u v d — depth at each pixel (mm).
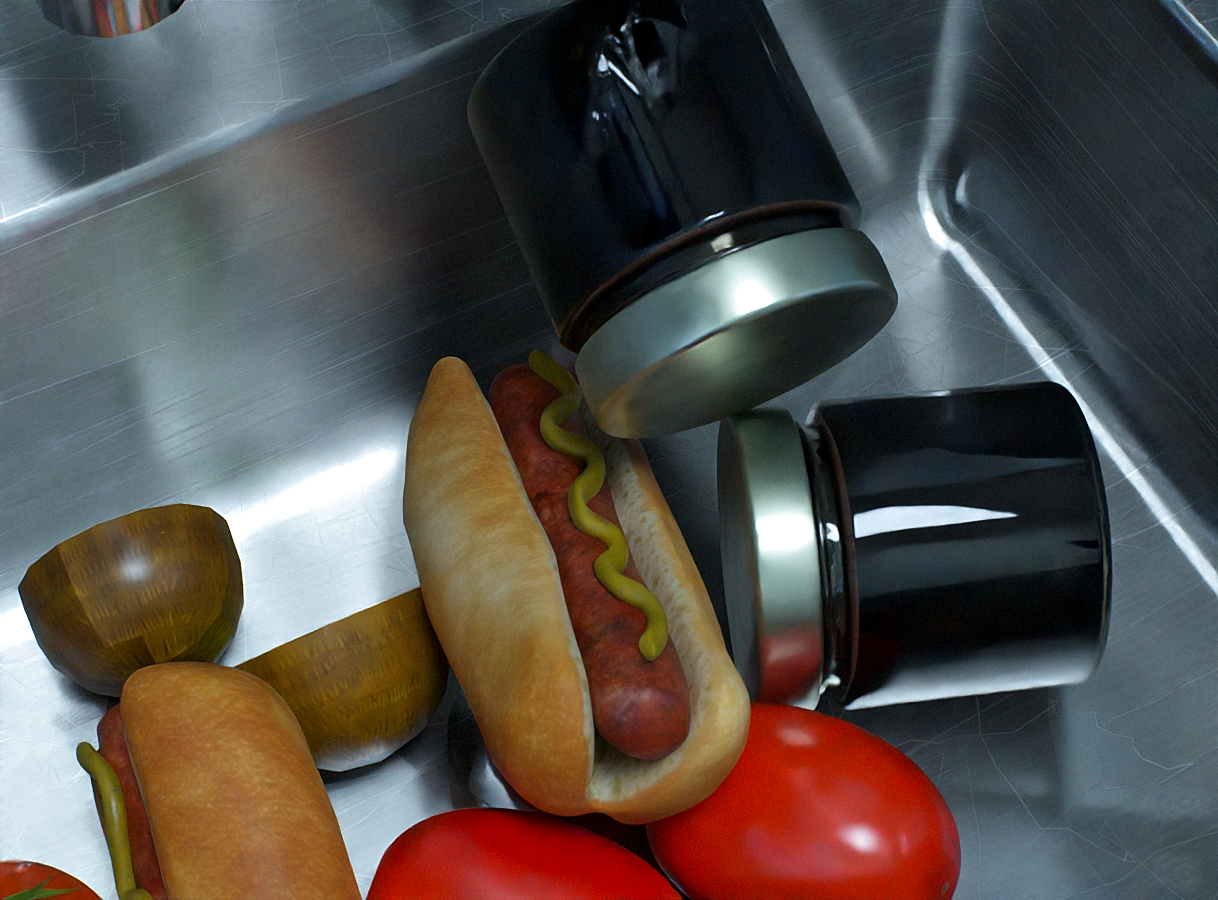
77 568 551
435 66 540
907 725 582
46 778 577
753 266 494
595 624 506
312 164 543
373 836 568
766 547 528
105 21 446
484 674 506
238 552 613
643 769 501
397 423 628
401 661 545
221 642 569
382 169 557
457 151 565
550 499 550
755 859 510
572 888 502
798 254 497
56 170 521
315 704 539
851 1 595
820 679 541
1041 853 562
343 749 547
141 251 537
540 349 637
